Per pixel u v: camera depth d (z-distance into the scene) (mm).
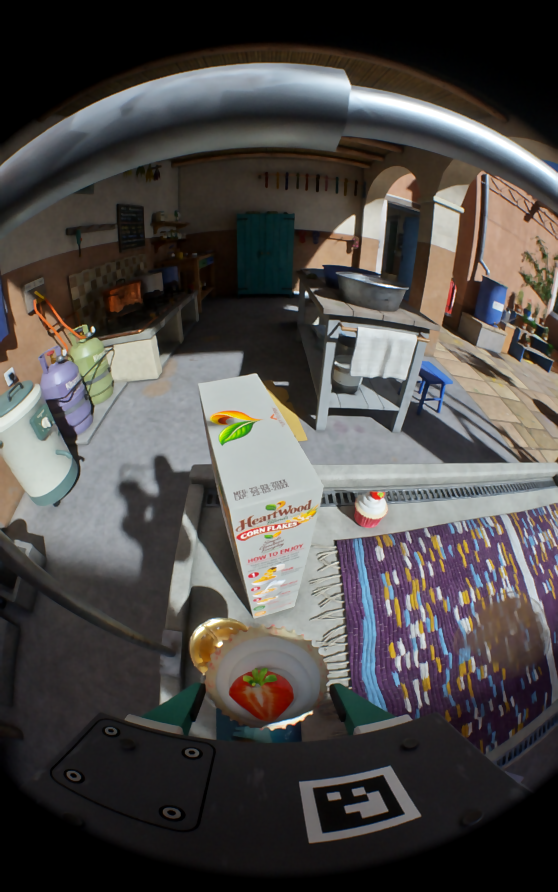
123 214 1671
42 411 922
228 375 2078
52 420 1003
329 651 375
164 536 1111
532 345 3565
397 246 4927
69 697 528
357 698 102
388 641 374
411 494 609
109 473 1350
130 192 1606
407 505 587
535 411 2069
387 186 2397
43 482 1024
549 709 155
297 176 2604
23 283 891
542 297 2754
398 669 335
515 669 271
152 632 813
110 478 1325
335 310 1093
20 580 725
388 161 1738
